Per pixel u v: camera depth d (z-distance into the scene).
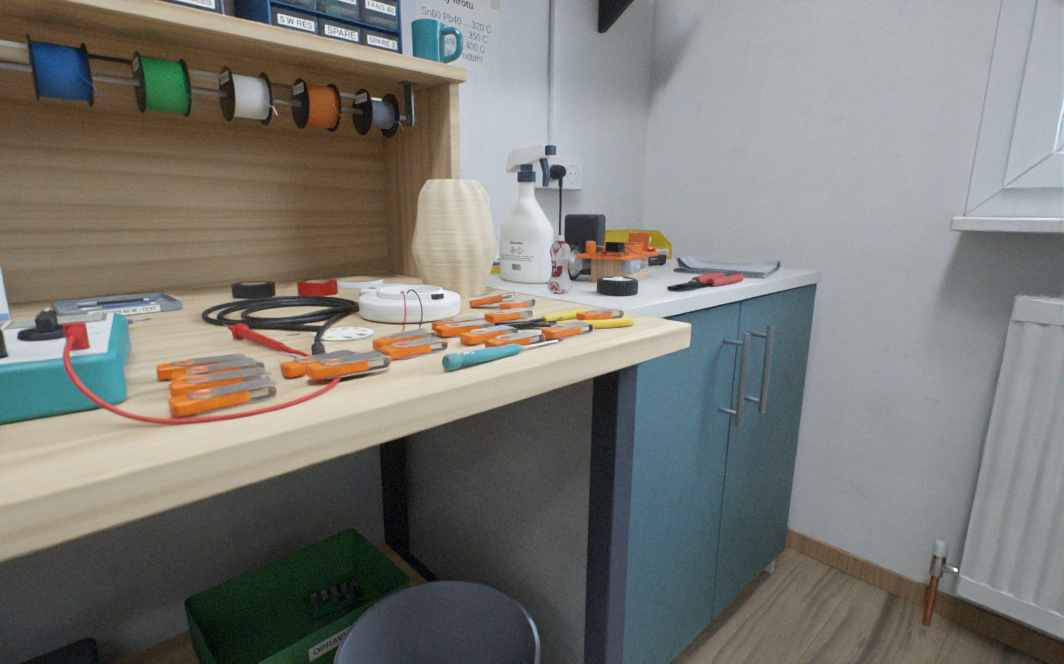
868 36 1.191
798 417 1.266
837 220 1.287
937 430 1.198
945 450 1.192
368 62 0.754
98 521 0.265
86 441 0.301
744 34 1.386
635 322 0.630
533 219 0.929
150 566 0.910
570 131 1.416
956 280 1.136
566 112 1.395
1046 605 1.011
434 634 0.873
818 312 1.347
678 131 1.560
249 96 0.701
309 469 1.074
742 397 0.935
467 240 0.755
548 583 0.901
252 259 0.922
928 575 1.250
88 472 0.266
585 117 1.446
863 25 1.195
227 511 0.980
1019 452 1.010
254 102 0.708
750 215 1.439
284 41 0.675
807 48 1.283
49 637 0.831
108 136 0.767
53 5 0.548
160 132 0.807
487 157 1.248
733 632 1.181
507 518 0.962
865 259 1.255
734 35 1.405
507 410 0.918
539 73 1.313
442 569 1.166
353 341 0.531
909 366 1.220
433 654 0.877
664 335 0.590
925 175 1.150
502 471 0.953
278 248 0.948
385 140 1.037
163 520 0.912
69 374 0.316
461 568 1.105
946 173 1.124
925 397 1.206
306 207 0.969
